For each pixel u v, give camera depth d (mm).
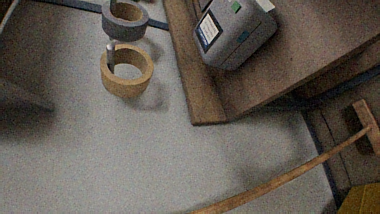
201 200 345
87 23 384
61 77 294
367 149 692
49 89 272
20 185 188
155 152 341
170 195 315
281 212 466
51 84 277
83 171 250
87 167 257
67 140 256
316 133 942
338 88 714
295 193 554
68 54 322
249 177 458
